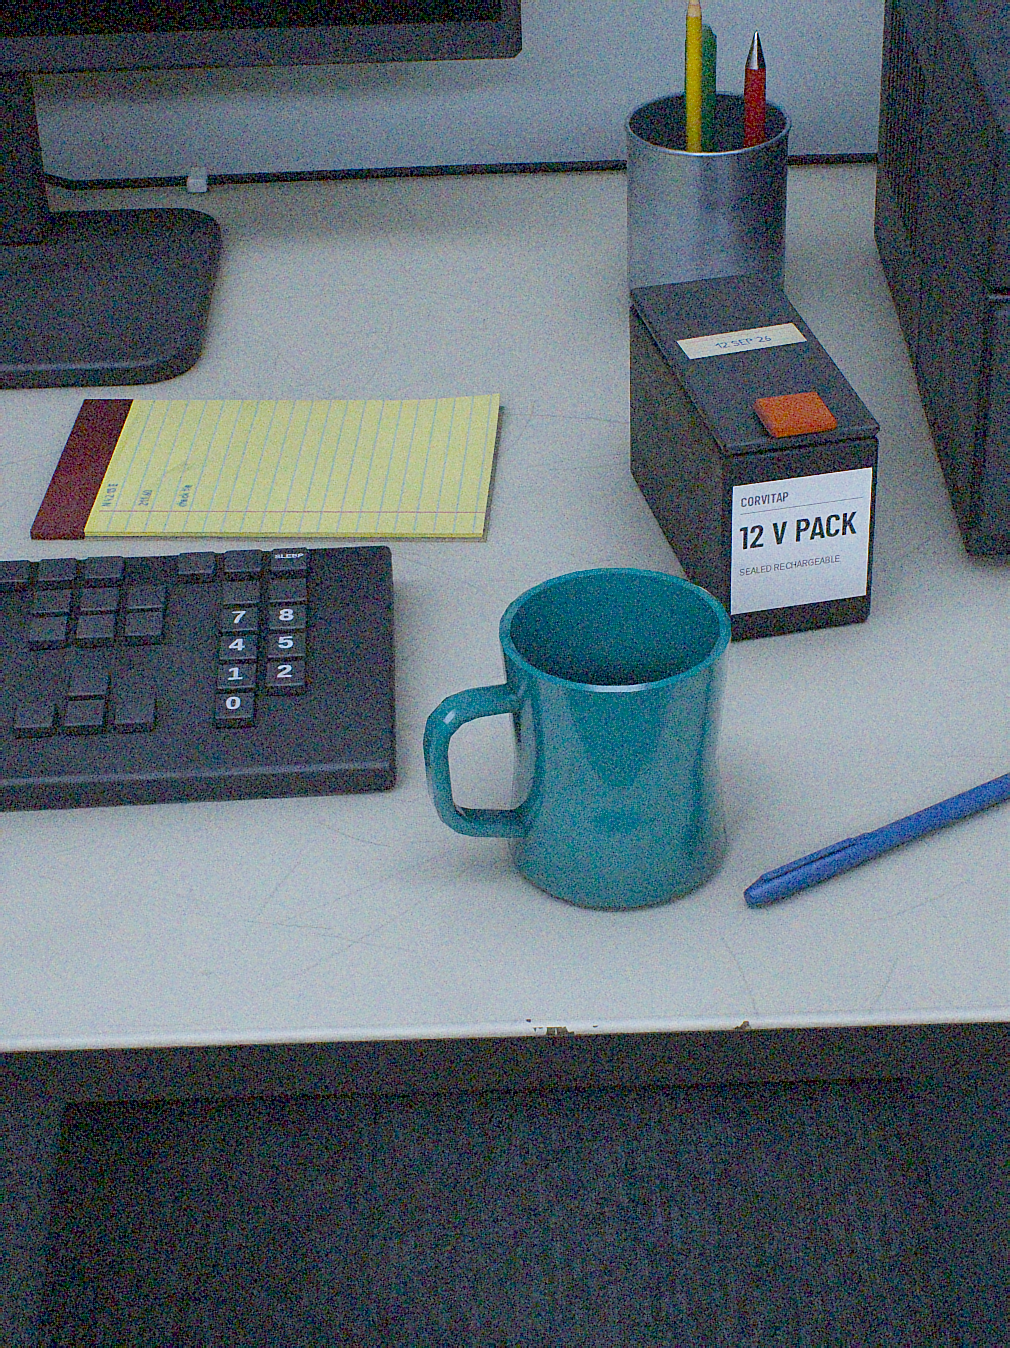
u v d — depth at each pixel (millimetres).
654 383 1157
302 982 936
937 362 1215
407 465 1236
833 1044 917
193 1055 917
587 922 959
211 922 966
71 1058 917
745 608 1100
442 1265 1832
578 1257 1834
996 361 1086
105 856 1000
